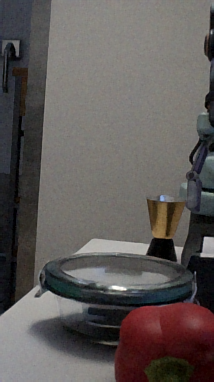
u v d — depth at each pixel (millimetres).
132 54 1561
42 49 1606
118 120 1587
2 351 545
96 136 1604
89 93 1595
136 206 1603
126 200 1606
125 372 452
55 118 1622
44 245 1667
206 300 650
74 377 503
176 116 1555
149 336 448
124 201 1608
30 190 1656
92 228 1634
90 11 1570
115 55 1570
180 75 1541
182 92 1545
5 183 3298
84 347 563
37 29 1603
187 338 435
